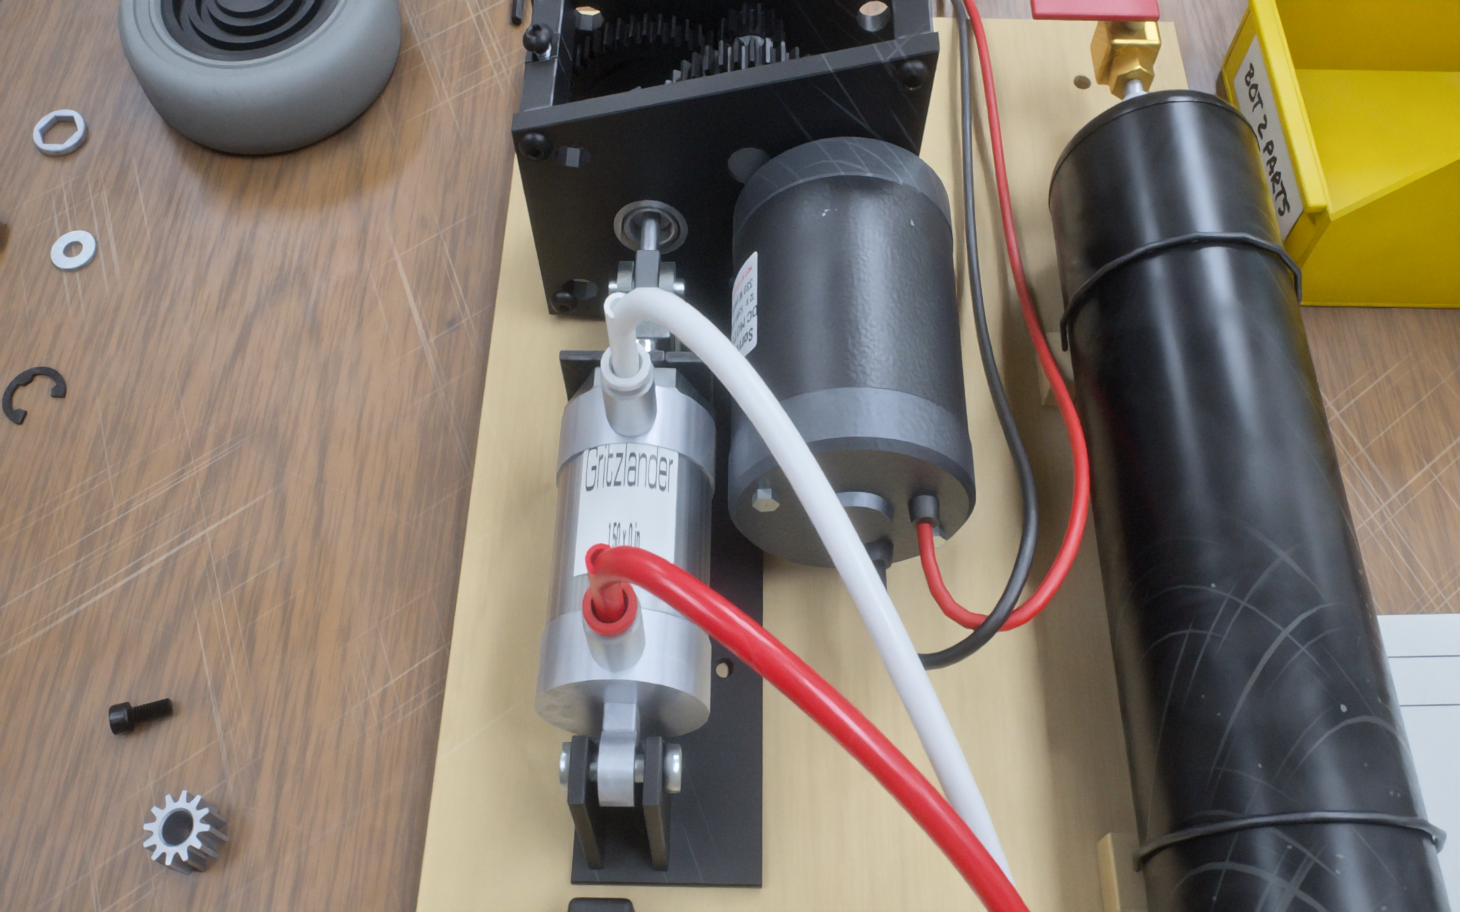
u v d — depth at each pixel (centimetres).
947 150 40.6
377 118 43.6
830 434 26.1
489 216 41.6
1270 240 31.4
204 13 42.5
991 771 30.7
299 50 41.0
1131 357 30.4
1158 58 42.7
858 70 28.5
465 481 36.7
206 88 40.1
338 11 41.8
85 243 40.6
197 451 37.1
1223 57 45.4
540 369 36.4
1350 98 44.1
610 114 29.8
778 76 28.8
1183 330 29.7
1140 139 32.7
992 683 31.8
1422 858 24.0
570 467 28.4
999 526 34.0
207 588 35.0
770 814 30.2
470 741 31.0
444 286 40.1
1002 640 32.4
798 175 29.9
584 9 46.4
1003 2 46.7
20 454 37.0
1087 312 32.4
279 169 42.5
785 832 30.0
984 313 35.7
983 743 31.1
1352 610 26.3
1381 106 43.9
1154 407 29.3
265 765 32.6
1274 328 29.6
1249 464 27.6
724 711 31.1
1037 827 30.1
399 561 35.4
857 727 19.4
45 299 39.8
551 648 26.2
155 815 31.9
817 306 27.8
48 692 33.5
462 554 35.6
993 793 30.5
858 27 33.5
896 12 28.9
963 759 21.0
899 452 26.2
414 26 45.9
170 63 40.7
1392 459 37.3
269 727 33.1
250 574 35.2
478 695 31.6
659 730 28.0
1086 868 29.6
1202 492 27.7
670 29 32.9
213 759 32.6
